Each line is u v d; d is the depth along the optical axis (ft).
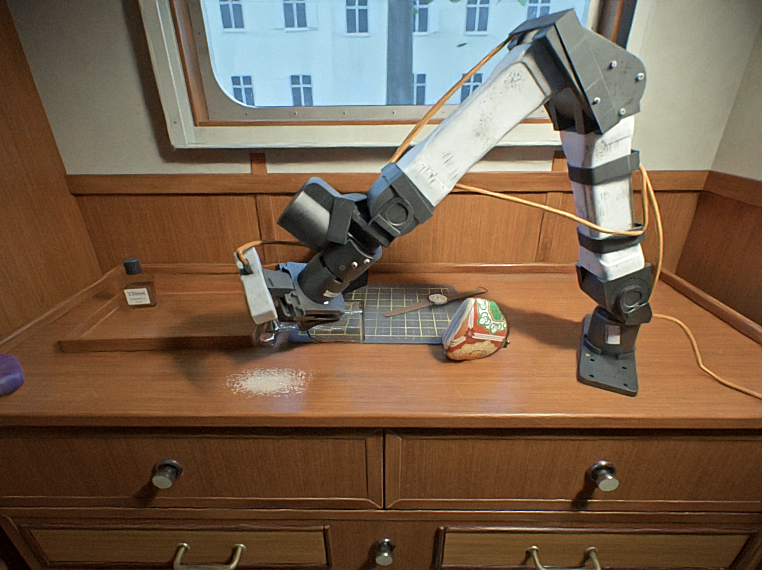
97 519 1.930
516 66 1.256
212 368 1.845
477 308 1.731
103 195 2.712
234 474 1.773
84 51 2.333
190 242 2.855
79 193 2.673
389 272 2.839
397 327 2.147
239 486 1.808
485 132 1.342
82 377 1.793
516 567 2.030
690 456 1.682
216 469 1.760
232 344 1.984
